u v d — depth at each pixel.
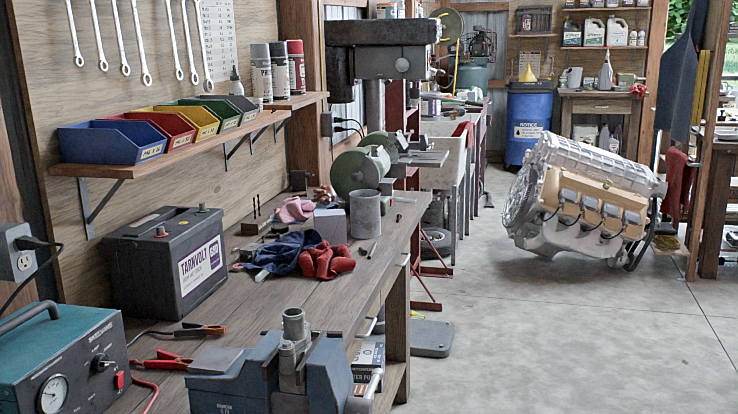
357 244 1.899
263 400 0.951
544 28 6.382
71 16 1.282
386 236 1.965
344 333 1.358
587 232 3.713
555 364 2.886
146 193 1.606
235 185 2.098
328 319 1.424
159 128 1.361
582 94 5.938
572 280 3.803
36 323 1.075
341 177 2.046
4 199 1.188
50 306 1.071
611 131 6.335
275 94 2.125
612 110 5.967
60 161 1.304
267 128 2.333
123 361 1.136
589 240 3.689
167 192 1.700
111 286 1.487
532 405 2.584
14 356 0.968
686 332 3.150
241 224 2.006
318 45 2.478
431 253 4.161
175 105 1.608
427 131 4.404
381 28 2.635
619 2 6.160
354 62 2.746
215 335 1.362
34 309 1.038
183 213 1.567
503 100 6.756
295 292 1.570
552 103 6.263
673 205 3.837
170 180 1.712
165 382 1.186
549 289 3.684
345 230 1.880
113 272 1.427
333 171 2.047
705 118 3.491
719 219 3.666
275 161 2.424
